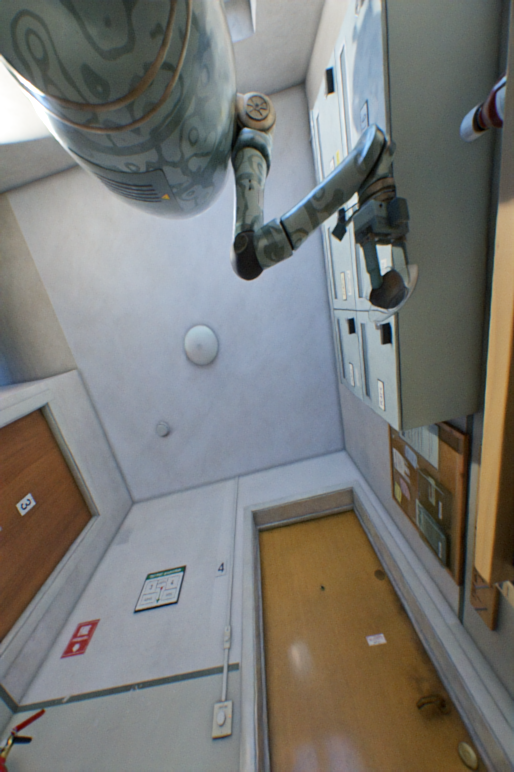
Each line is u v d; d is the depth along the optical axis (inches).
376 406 33.50
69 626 56.78
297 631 49.87
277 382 79.64
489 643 34.12
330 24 42.77
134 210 65.90
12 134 49.72
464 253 23.61
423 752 34.08
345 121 27.14
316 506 71.95
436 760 33.29
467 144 21.22
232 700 38.91
